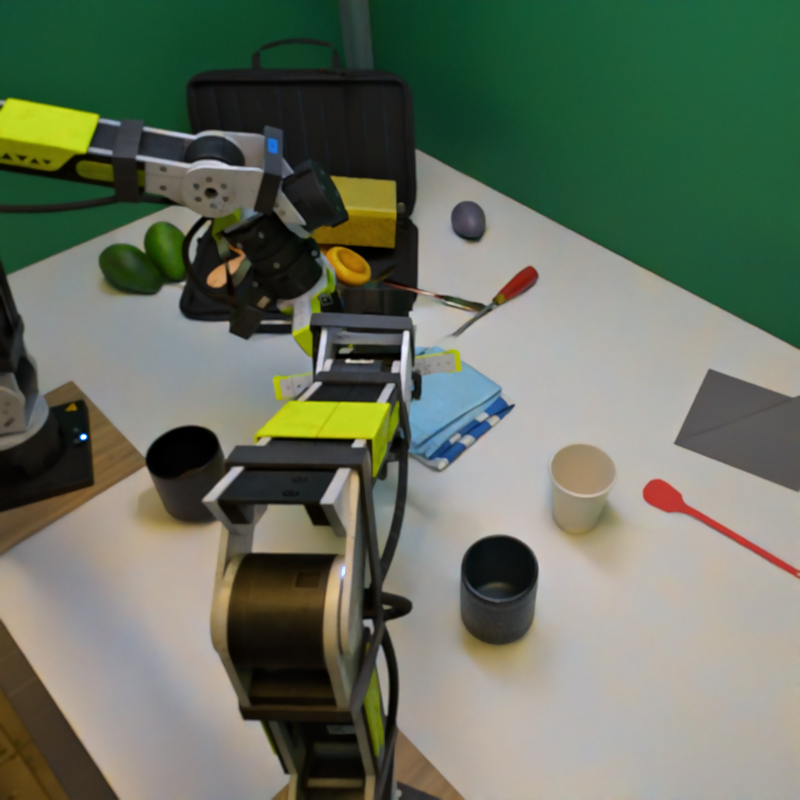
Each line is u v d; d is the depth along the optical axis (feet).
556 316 3.947
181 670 2.579
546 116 4.203
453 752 2.417
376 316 2.071
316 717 1.383
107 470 3.121
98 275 4.082
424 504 3.089
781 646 2.700
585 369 3.673
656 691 2.573
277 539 2.953
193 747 2.406
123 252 3.850
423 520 3.034
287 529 2.986
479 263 4.253
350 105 4.166
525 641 2.686
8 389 2.749
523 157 4.487
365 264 4.043
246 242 2.493
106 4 3.772
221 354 3.676
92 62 3.856
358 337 2.111
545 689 2.568
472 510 3.074
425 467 3.223
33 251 4.103
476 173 4.850
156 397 3.465
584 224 4.418
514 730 2.470
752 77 3.282
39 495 2.984
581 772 2.386
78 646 2.628
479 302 4.011
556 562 2.915
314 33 4.719
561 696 2.552
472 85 4.478
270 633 1.224
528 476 3.205
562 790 2.347
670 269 4.141
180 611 2.730
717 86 3.415
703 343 3.831
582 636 2.706
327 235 4.046
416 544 2.955
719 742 2.461
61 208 2.270
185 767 2.364
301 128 4.214
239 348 3.710
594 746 2.442
